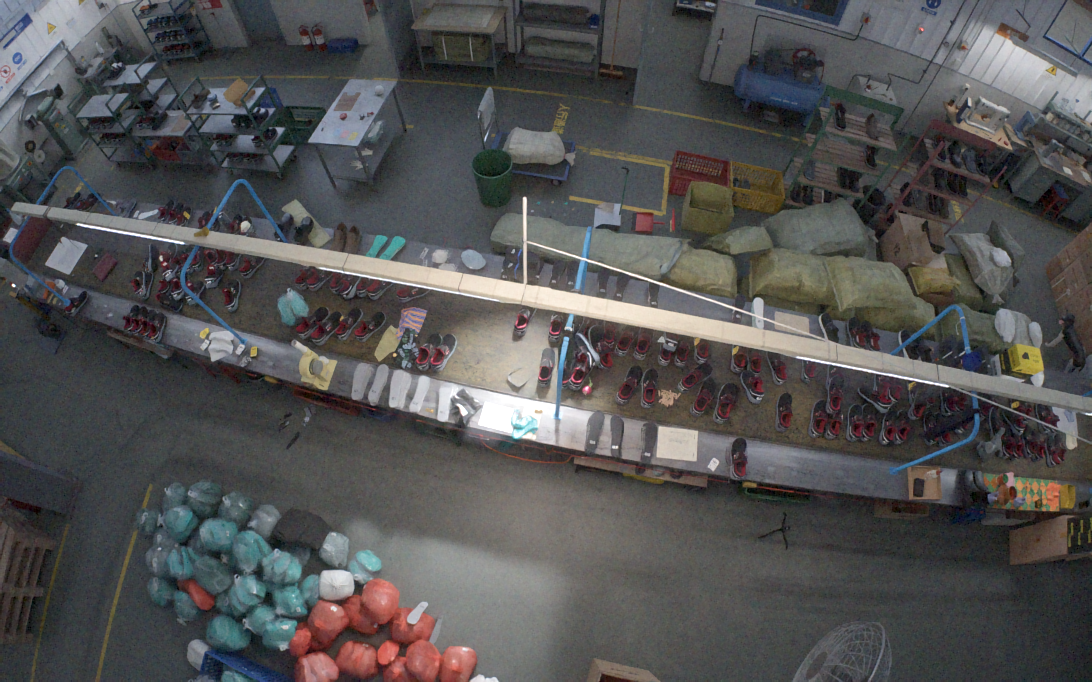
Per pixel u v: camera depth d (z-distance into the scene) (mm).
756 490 3864
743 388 3403
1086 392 3294
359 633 3403
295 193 5467
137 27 6842
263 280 4026
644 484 3937
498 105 6045
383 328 3792
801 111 5687
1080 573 3105
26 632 3008
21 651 2951
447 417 3456
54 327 4499
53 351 4533
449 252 4102
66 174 6015
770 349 2584
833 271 4014
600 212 5208
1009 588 3204
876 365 2487
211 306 3919
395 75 6434
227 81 6684
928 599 3293
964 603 3221
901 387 3303
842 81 5626
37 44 5108
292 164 5696
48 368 4459
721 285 4115
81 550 3550
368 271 2826
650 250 4031
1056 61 3696
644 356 3590
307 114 5901
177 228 3044
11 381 4373
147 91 5281
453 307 3865
